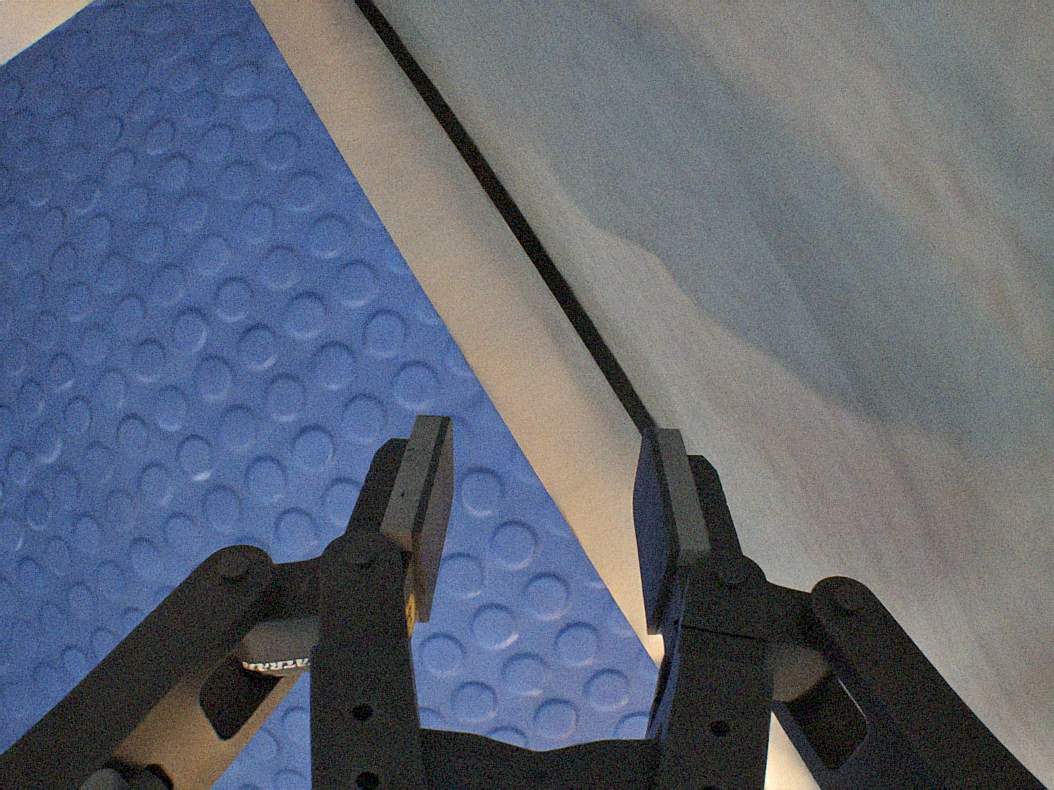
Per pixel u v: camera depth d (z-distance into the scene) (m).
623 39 0.106
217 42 0.271
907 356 0.082
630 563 0.253
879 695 0.069
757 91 0.081
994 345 0.062
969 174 0.053
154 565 0.252
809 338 0.109
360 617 0.083
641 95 0.114
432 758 0.066
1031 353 0.057
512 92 0.186
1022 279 0.053
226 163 0.266
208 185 0.265
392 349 0.258
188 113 0.268
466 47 0.199
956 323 0.068
